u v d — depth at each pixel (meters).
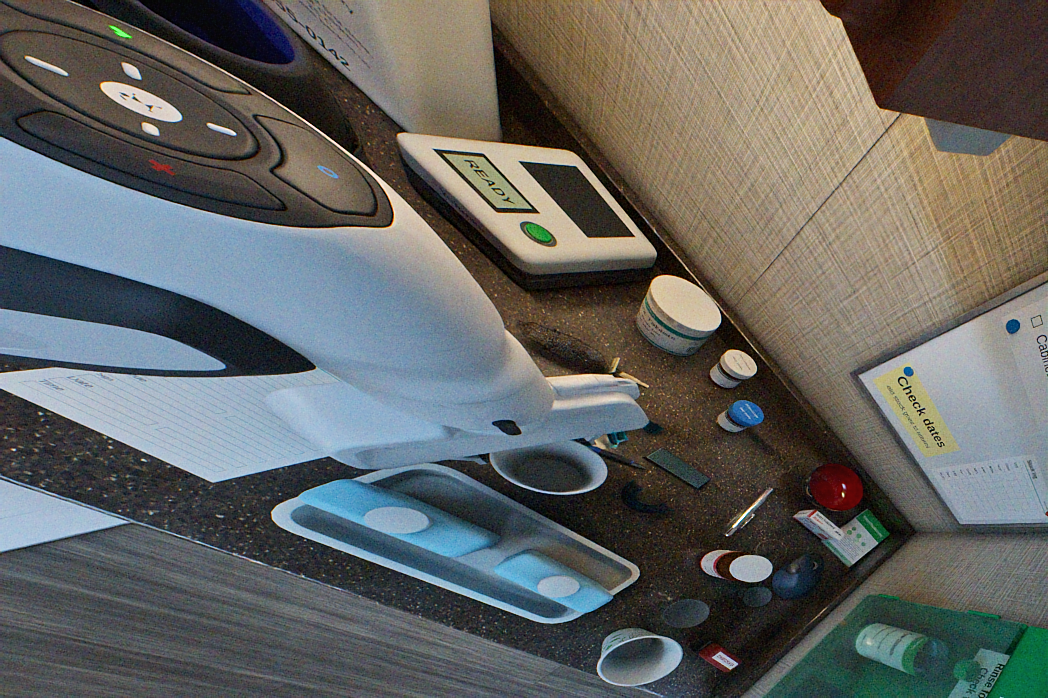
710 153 0.347
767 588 0.632
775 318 0.483
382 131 0.325
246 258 0.117
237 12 0.163
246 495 0.296
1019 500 0.562
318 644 0.787
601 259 0.393
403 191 0.336
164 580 0.668
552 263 0.368
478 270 0.371
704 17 0.270
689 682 0.553
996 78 0.097
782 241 0.388
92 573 0.625
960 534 0.737
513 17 0.324
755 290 0.459
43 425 0.244
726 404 0.556
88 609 0.626
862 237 0.351
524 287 0.391
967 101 0.101
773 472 0.621
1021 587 0.521
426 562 0.362
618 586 0.458
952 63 0.085
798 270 0.410
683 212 0.412
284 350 0.153
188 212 0.104
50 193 0.097
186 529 0.280
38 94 0.090
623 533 0.478
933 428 0.512
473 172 0.321
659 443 0.498
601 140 0.383
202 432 0.280
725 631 0.586
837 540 0.665
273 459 0.302
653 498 0.499
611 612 0.476
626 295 0.458
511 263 0.366
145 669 0.663
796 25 0.253
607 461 0.459
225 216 0.108
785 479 0.638
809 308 0.446
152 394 0.266
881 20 0.074
